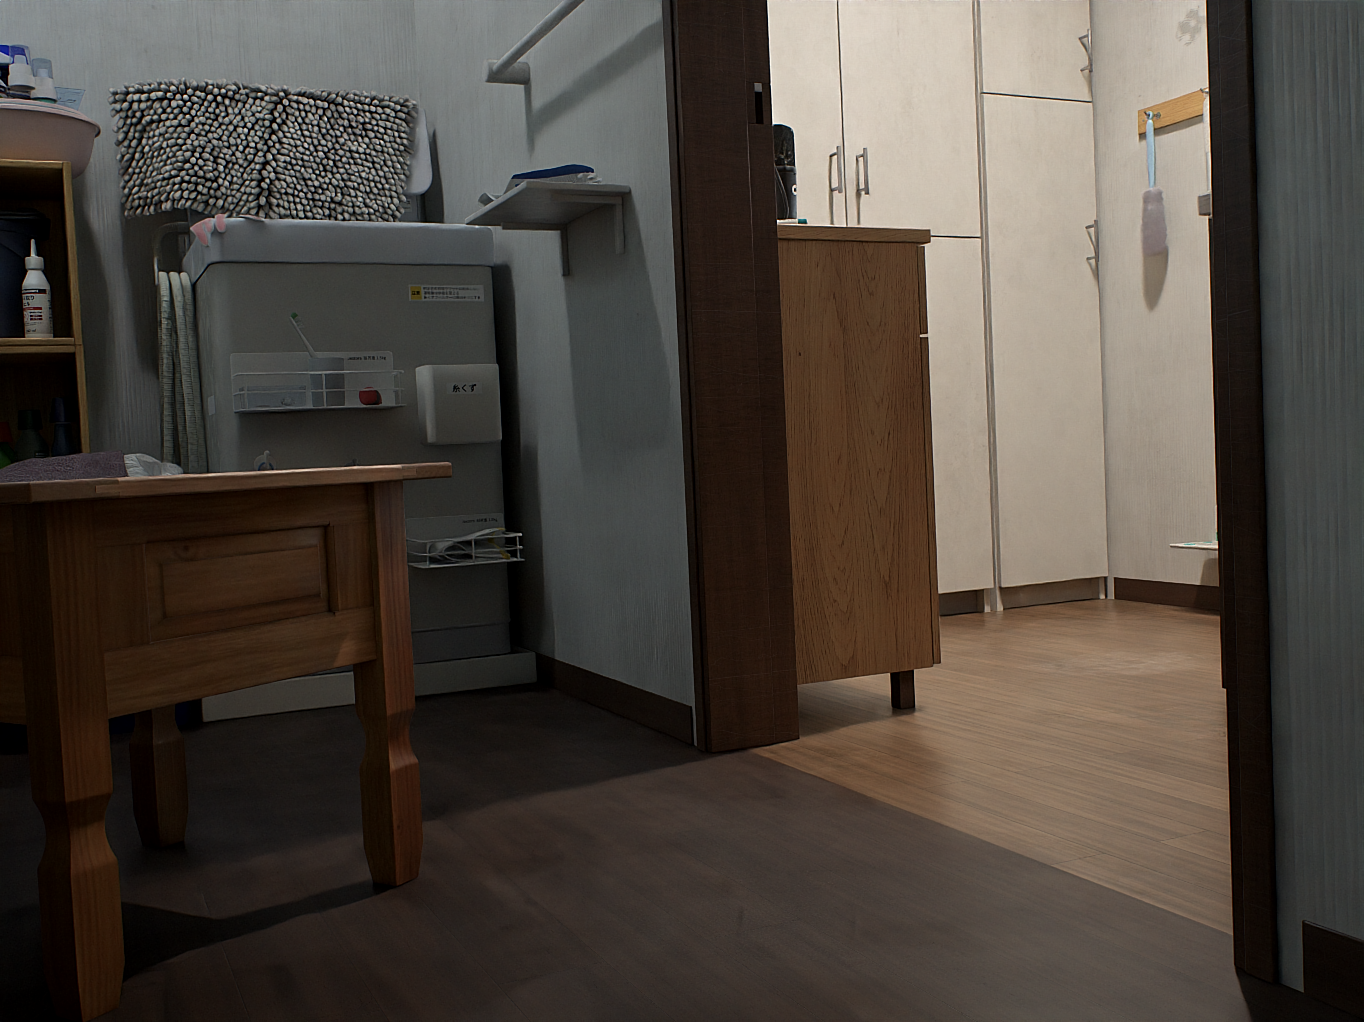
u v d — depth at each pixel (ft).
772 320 6.734
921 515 7.406
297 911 4.546
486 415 8.589
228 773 6.685
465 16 9.550
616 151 7.262
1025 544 11.561
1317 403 3.368
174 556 4.015
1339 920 3.404
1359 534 3.283
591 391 7.810
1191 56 10.791
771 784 5.959
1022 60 11.437
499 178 9.087
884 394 7.288
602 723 7.494
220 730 7.814
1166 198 11.122
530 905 4.496
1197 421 10.972
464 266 8.800
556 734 7.255
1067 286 11.693
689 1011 3.584
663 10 6.566
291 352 8.349
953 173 11.163
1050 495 11.664
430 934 4.263
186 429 9.266
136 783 5.414
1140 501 11.601
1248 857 3.622
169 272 10.034
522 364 8.895
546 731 7.347
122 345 9.909
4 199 9.509
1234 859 3.683
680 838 5.193
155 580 3.956
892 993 3.638
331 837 5.438
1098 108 11.761
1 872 5.163
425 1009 3.679
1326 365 3.338
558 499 8.429
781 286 7.007
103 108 9.820
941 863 4.735
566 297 8.082
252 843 5.404
